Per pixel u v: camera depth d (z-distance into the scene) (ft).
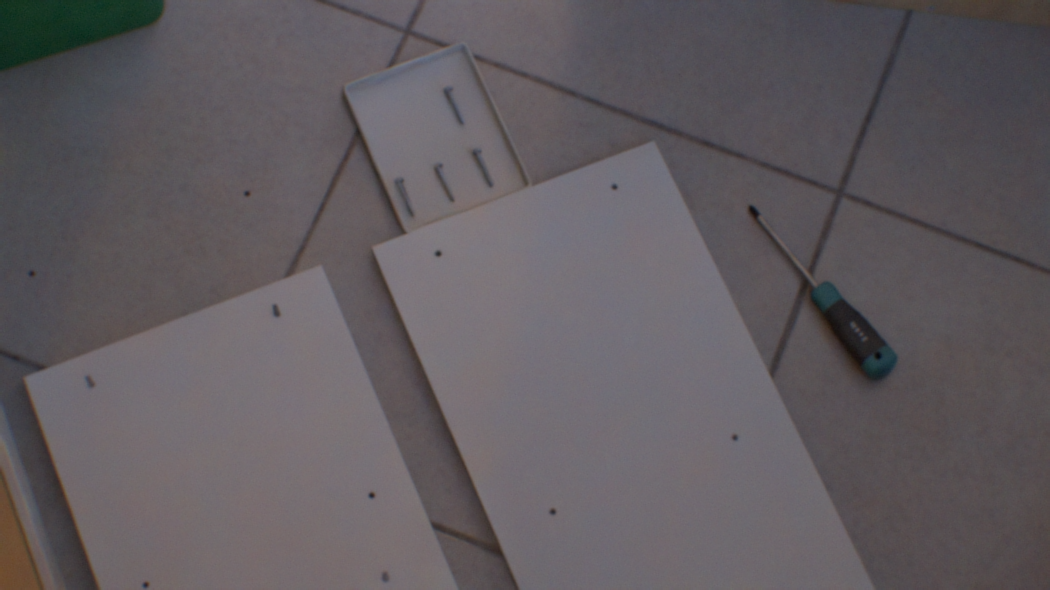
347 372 6.068
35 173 6.337
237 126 6.415
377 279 6.242
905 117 6.496
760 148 6.440
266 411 6.017
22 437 6.028
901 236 6.346
